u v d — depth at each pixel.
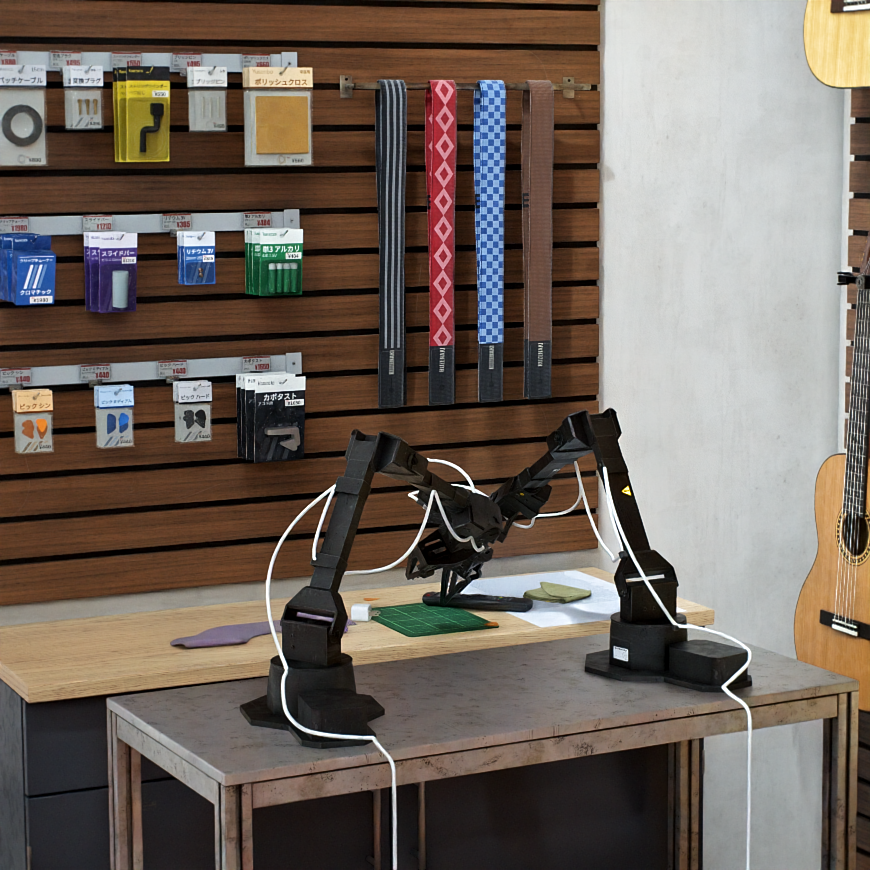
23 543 3.880
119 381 3.920
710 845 4.599
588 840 3.975
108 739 3.435
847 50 4.124
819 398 4.584
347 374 4.118
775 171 4.474
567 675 3.553
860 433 4.187
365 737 3.141
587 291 4.299
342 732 3.149
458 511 3.579
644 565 3.590
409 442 4.175
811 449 4.591
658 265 4.384
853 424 4.207
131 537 3.963
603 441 3.666
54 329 3.859
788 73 4.460
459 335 4.193
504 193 4.106
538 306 4.161
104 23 3.834
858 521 4.348
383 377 4.044
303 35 3.991
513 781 3.894
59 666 3.597
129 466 3.959
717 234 4.434
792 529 4.594
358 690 3.465
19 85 3.646
